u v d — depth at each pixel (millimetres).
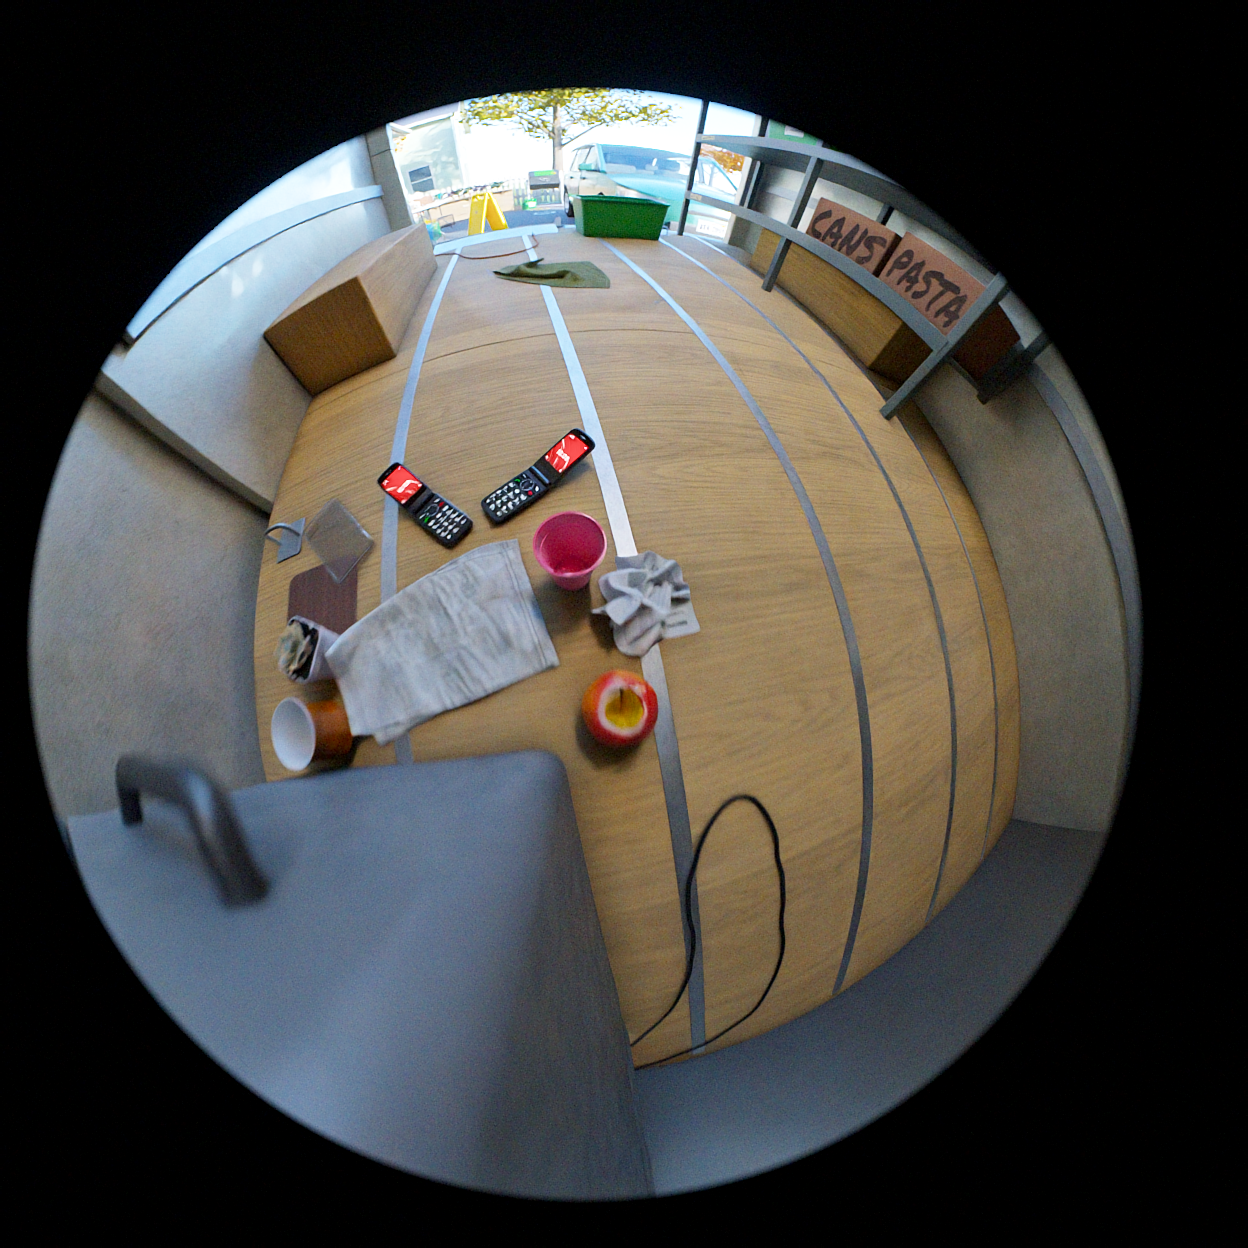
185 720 211
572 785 334
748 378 441
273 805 138
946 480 441
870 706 349
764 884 312
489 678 343
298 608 358
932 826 312
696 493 391
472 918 64
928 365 243
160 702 169
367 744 335
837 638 363
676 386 427
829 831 322
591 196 459
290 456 409
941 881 286
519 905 84
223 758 270
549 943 90
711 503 389
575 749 340
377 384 434
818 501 397
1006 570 378
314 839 96
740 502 390
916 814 319
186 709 217
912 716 346
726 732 344
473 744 339
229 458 260
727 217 877
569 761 338
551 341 447
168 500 167
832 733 344
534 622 356
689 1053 244
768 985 275
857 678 354
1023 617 335
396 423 412
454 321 471
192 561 240
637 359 439
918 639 366
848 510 398
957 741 337
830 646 361
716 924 303
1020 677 354
